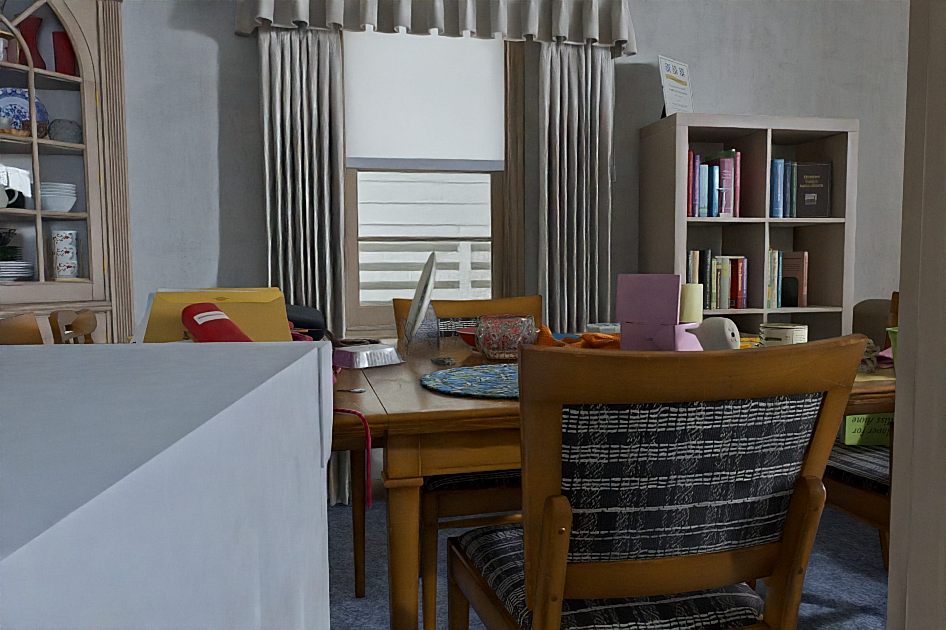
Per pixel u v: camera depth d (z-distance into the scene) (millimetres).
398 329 2080
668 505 904
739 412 879
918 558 71
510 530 1298
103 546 252
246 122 2657
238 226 2678
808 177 2874
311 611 665
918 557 71
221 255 2673
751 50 3049
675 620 1002
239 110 2649
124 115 2537
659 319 1459
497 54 2851
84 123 2431
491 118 2865
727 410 874
